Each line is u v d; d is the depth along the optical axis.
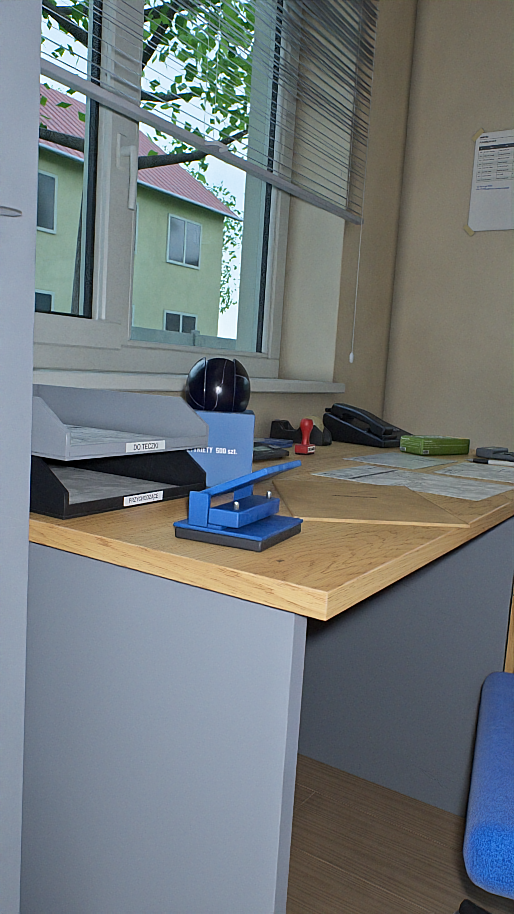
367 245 2.210
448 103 2.279
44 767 0.818
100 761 0.767
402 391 2.426
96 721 0.766
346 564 0.669
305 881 1.311
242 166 1.553
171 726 0.709
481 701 1.076
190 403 1.074
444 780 1.550
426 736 1.566
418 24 2.314
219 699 0.674
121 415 1.057
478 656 1.491
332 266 2.096
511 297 2.214
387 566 0.686
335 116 2.060
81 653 0.772
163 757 0.717
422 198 2.345
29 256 0.658
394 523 0.864
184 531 0.724
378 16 2.004
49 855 0.823
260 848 0.659
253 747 0.656
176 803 0.712
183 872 0.713
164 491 0.915
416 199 2.356
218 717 0.676
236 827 0.673
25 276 0.657
